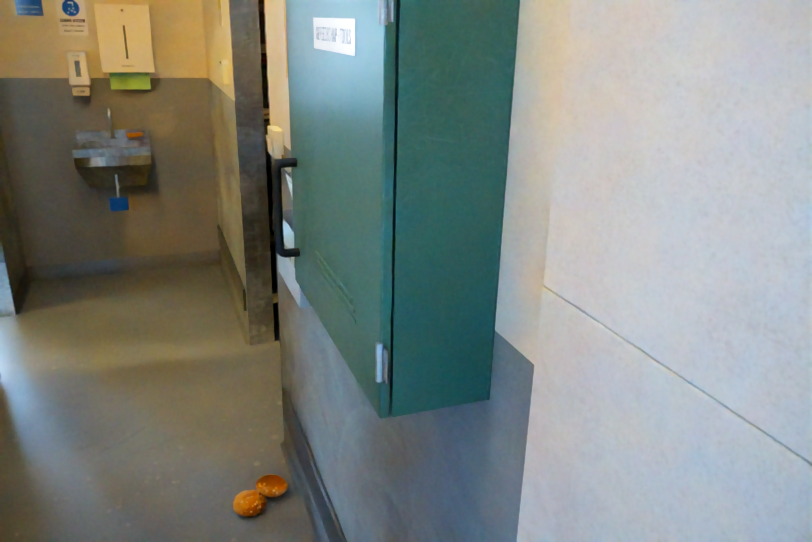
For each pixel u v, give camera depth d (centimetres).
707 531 46.6
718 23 41.3
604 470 57.2
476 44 71.3
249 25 292.7
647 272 49.6
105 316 370.6
